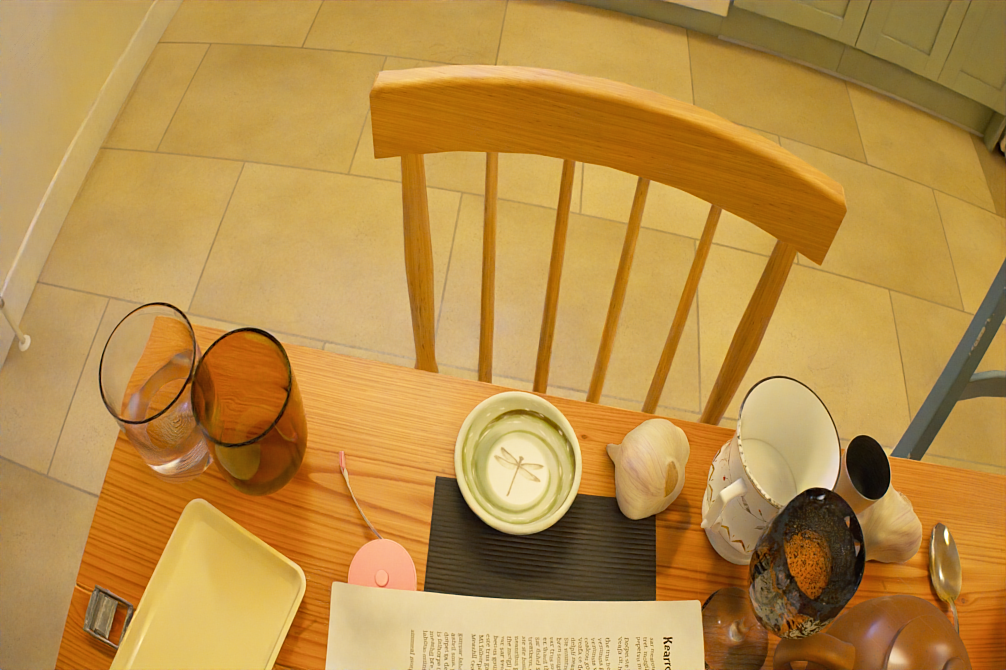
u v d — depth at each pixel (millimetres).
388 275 1560
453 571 486
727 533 468
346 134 1761
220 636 448
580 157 595
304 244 1591
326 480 515
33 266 1485
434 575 484
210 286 1526
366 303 1523
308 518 500
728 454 463
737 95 1928
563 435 522
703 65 1980
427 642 460
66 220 1607
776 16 1881
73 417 1351
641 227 1664
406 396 551
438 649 459
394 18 2000
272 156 1718
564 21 2030
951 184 1856
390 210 1647
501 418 533
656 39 2021
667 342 695
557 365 1474
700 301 1570
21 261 1430
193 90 1839
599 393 763
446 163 1724
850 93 2002
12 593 1153
